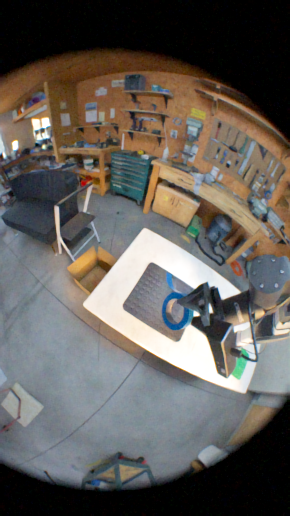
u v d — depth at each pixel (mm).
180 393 789
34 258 1536
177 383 854
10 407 598
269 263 76
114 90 686
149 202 1764
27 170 2350
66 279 1403
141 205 2104
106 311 536
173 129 972
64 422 630
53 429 554
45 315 1200
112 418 692
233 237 1558
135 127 1161
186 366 403
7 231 1819
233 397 573
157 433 541
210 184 990
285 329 83
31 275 1417
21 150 2096
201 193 1150
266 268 79
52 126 1209
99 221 1860
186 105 534
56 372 925
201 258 1578
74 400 788
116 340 1108
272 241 957
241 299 134
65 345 1067
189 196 1413
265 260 83
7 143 1611
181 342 461
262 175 554
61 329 1142
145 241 725
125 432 587
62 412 698
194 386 812
